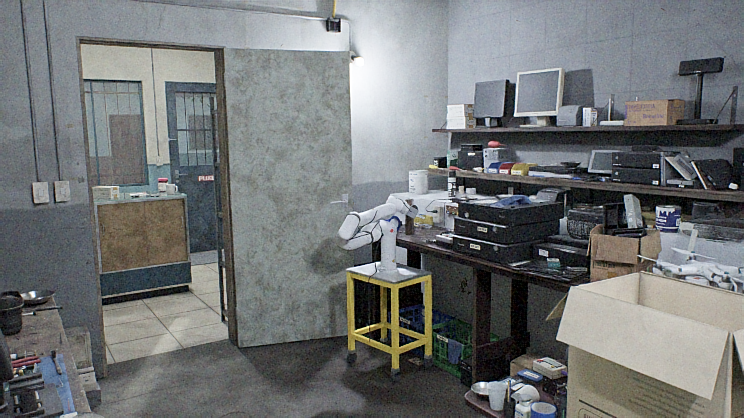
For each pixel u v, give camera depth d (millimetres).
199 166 7163
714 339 1321
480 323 3243
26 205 3259
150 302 5160
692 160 2967
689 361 1354
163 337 4270
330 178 4051
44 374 1612
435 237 3729
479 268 3094
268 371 3637
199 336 4280
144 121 6788
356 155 4438
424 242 3570
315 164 4008
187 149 7064
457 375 3509
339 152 4045
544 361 2286
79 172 3390
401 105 4622
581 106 3605
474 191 4547
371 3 4366
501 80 4172
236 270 3948
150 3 3505
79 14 3302
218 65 3891
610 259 2495
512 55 4238
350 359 3734
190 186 7128
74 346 3288
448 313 4154
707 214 2748
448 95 4876
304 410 3122
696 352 1346
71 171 3366
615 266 2507
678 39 3206
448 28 4801
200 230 7253
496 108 4221
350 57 4278
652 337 1443
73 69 3316
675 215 2764
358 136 4429
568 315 1667
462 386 3383
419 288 4331
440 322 3867
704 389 1311
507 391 2119
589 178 3432
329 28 4143
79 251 3435
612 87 3574
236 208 3894
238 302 3980
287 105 3901
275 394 3317
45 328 2001
